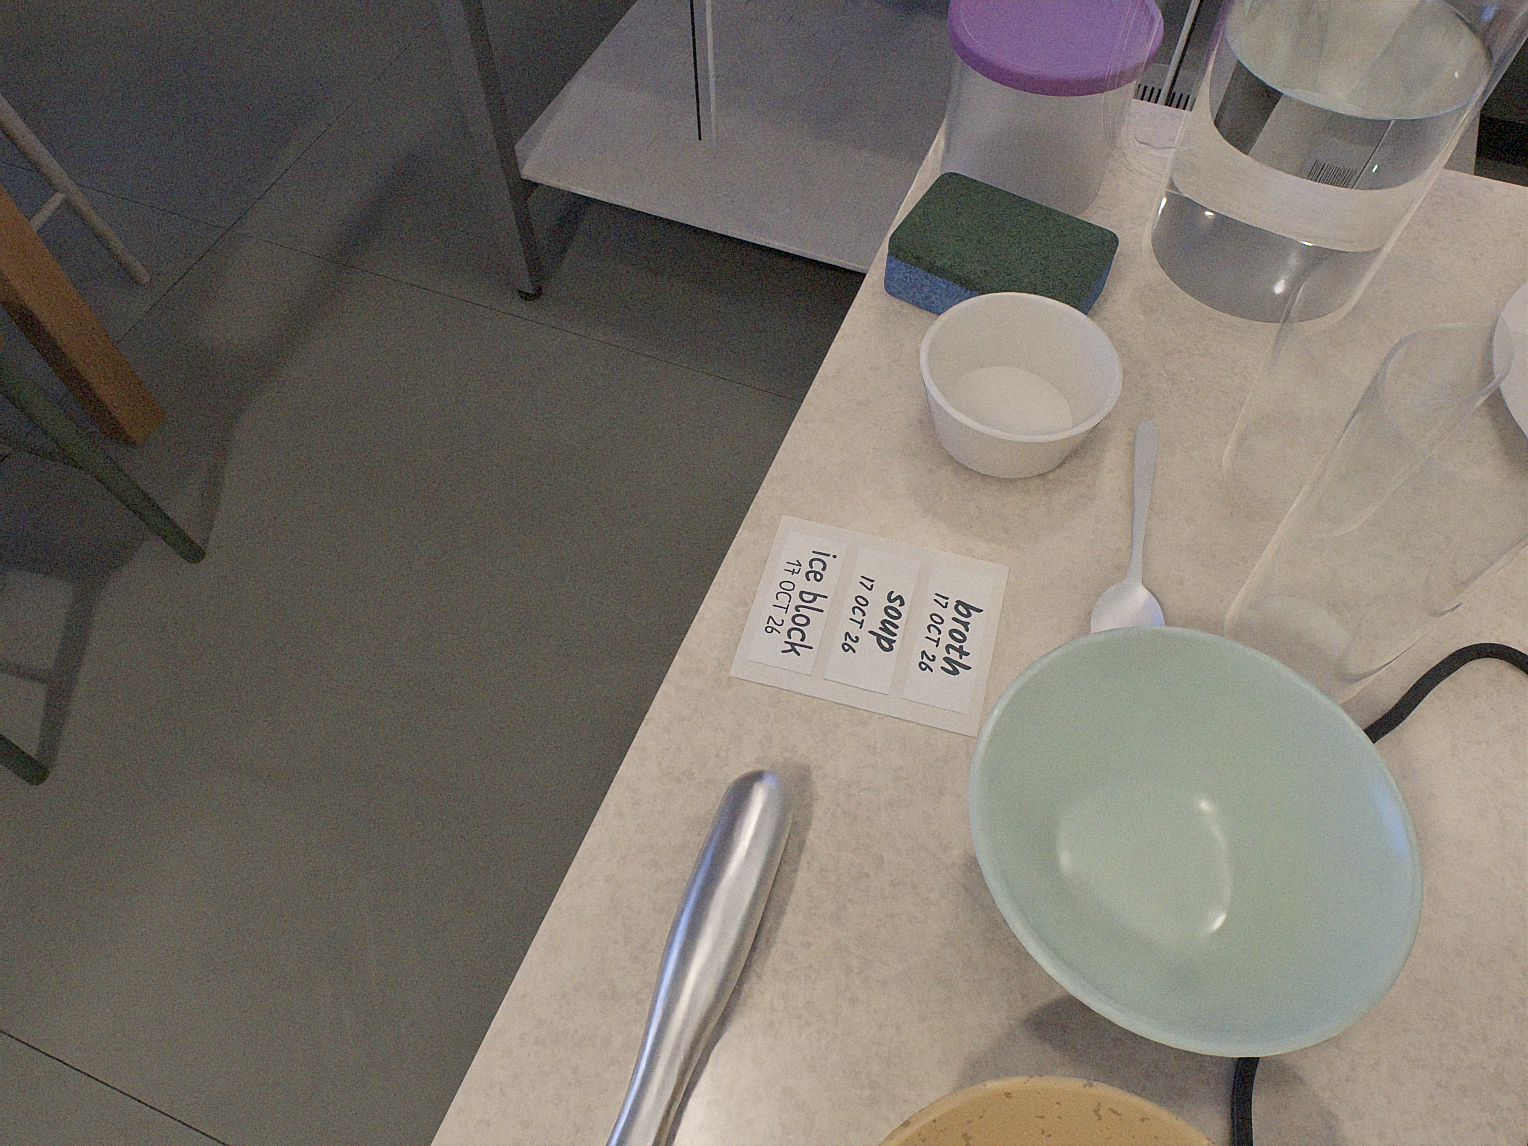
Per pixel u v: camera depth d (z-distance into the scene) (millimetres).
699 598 1519
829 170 1653
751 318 1809
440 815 1352
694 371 1747
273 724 1419
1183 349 518
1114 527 463
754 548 458
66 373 1547
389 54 2213
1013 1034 356
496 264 1881
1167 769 385
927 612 439
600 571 1543
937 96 1751
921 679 423
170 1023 1223
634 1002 362
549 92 2143
